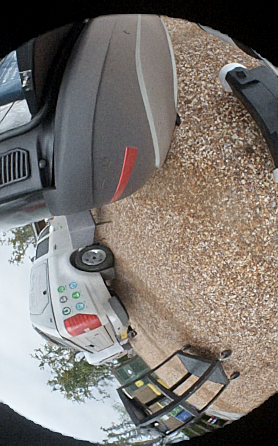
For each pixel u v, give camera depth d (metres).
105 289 1.582
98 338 1.337
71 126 0.167
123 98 0.168
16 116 0.145
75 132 0.180
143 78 0.134
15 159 0.210
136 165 0.344
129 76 0.128
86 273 1.725
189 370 0.746
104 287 1.610
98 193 0.368
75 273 1.687
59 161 0.221
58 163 0.225
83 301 1.316
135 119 0.221
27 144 0.212
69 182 0.270
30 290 1.364
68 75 0.083
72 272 1.702
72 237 1.770
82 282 1.586
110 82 0.126
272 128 0.117
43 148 0.253
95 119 0.179
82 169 0.254
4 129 0.148
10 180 0.227
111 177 0.330
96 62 0.073
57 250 2.230
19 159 0.218
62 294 1.355
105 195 0.401
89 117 0.167
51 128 0.225
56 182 0.268
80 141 0.199
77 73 0.083
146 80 0.140
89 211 1.922
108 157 0.268
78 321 1.057
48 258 2.022
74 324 1.015
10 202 0.210
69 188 0.286
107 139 0.228
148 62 0.099
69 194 0.305
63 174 0.245
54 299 1.272
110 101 0.162
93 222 1.847
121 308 1.279
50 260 1.964
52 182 0.857
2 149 0.167
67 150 0.203
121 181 0.364
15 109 0.124
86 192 0.326
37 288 1.391
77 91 0.116
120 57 0.078
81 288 1.499
